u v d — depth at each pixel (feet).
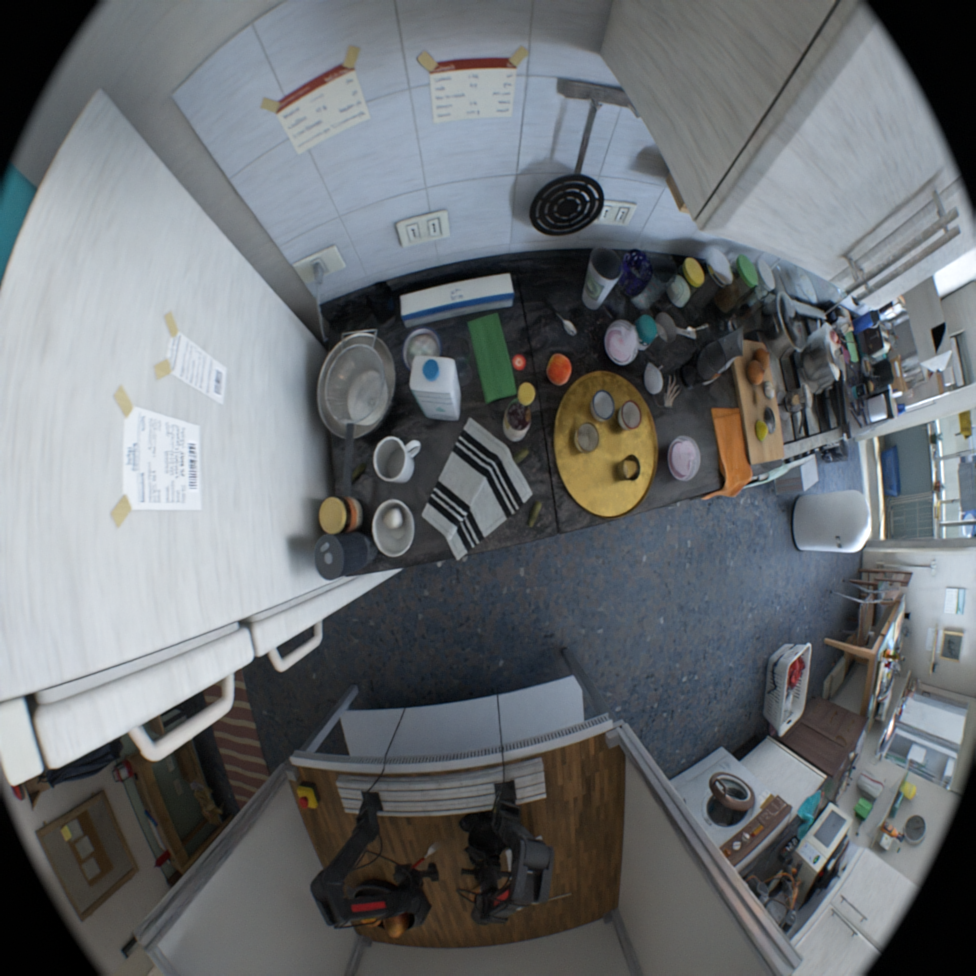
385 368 2.538
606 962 1.866
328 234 1.796
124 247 0.481
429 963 2.283
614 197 1.901
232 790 4.989
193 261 0.957
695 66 0.456
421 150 1.426
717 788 3.649
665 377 2.622
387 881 2.664
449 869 2.705
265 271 1.853
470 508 2.541
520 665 5.315
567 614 5.372
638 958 1.650
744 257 2.121
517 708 4.527
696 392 2.615
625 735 2.696
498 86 1.107
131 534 0.641
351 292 2.449
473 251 2.385
